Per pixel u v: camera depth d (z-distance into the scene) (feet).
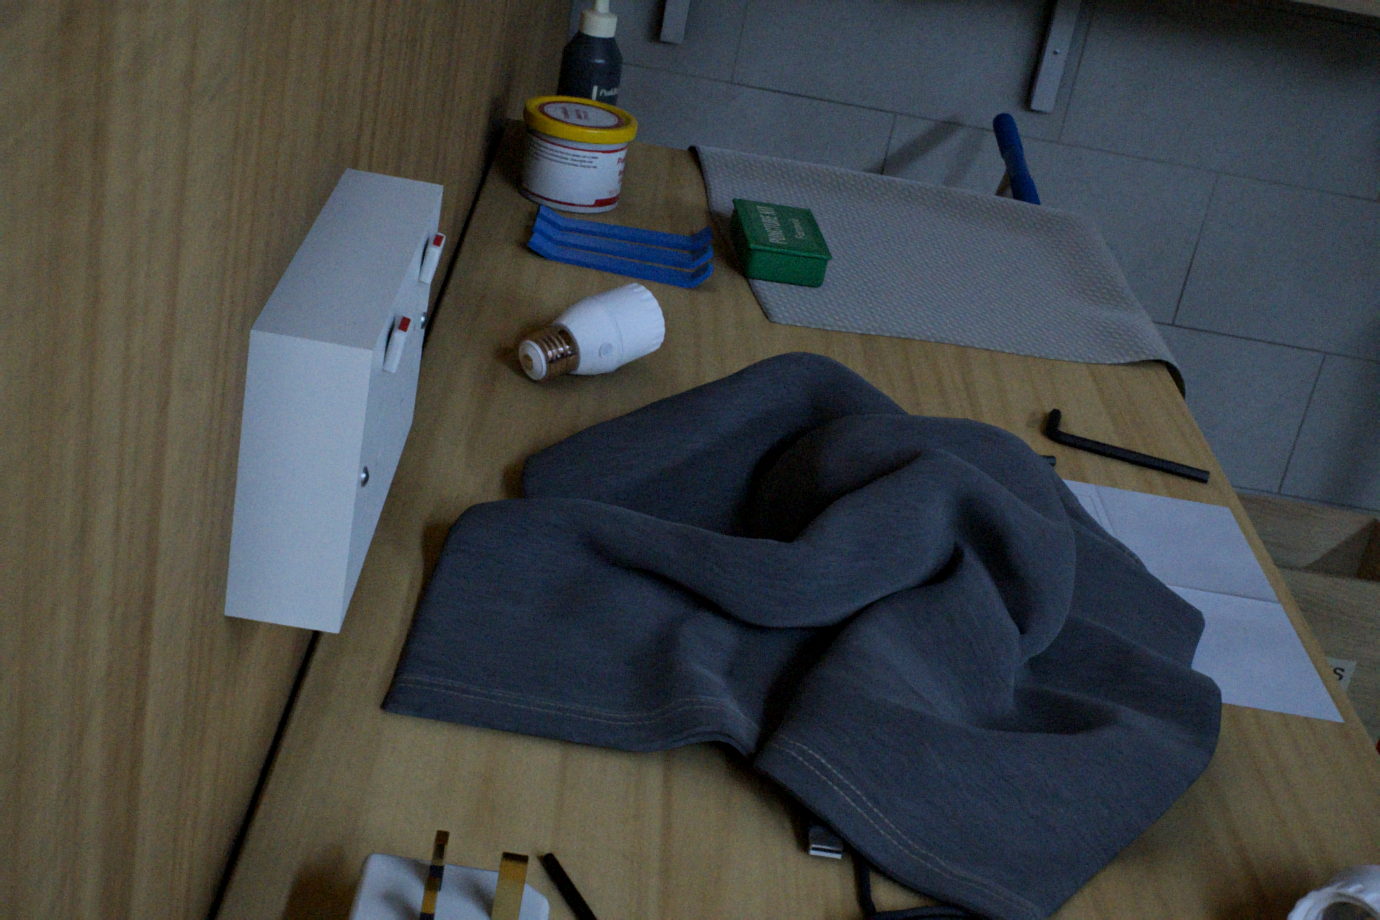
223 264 1.496
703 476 2.914
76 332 1.096
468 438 3.113
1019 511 2.642
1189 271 8.918
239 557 1.759
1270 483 9.359
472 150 3.929
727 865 2.225
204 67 1.312
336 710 2.362
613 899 2.132
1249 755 2.660
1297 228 8.827
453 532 2.687
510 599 2.642
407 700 2.380
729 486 2.965
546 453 2.951
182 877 1.798
